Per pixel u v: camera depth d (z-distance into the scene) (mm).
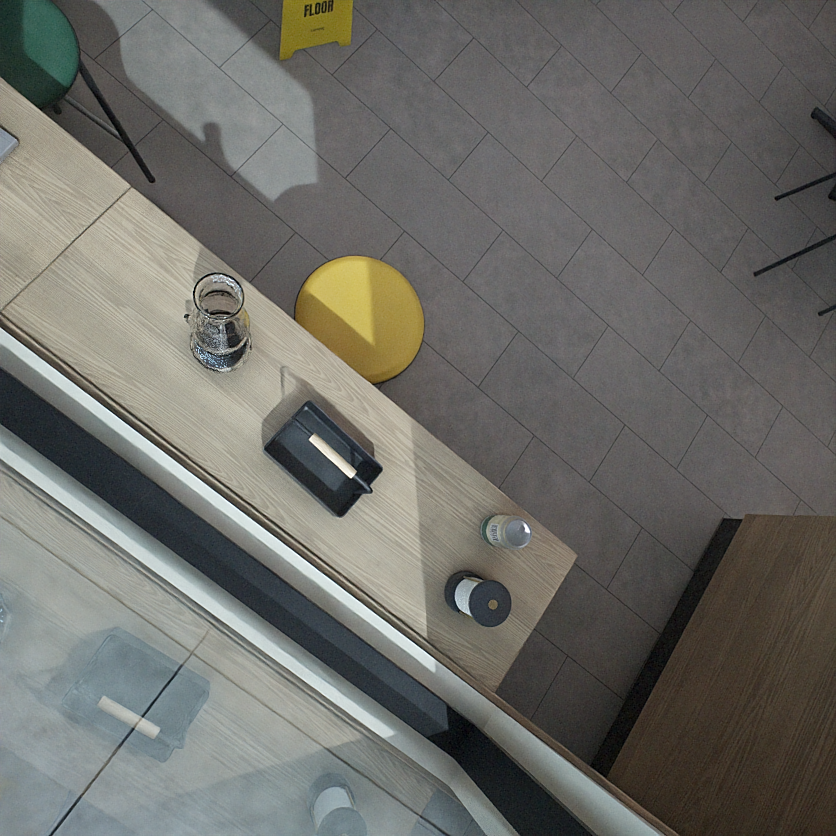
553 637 2251
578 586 2306
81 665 1827
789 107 2936
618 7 2725
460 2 2499
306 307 1474
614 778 2098
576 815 853
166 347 1128
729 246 2722
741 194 2781
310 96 2265
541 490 2315
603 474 2397
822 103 3001
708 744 1894
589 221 2533
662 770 1966
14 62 1367
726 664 2036
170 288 1143
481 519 1253
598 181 2572
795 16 3028
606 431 2426
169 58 2138
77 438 995
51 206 1105
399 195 2312
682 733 1997
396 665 1101
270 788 1925
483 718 1170
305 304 1475
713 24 2870
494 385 2318
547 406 2368
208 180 2120
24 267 1080
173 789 1851
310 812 1948
